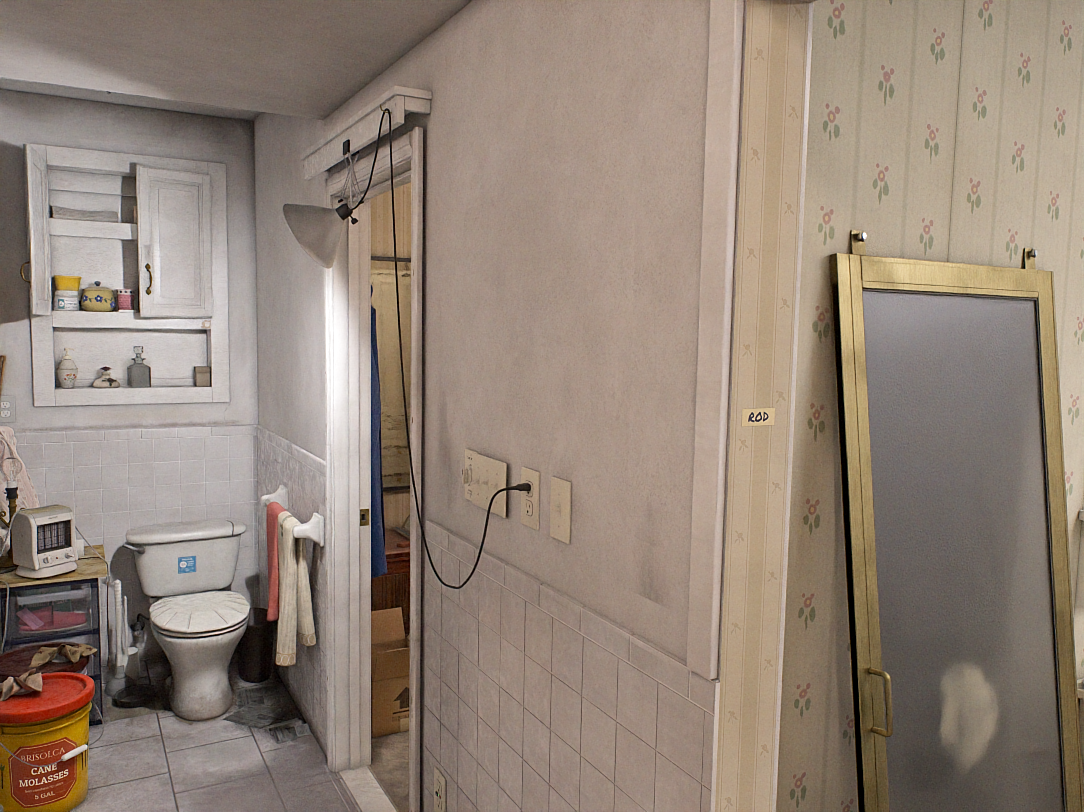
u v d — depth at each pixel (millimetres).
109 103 3741
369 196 2741
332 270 2857
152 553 3719
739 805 1237
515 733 1749
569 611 1540
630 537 1380
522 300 1686
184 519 4040
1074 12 1735
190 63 2328
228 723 3388
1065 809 1707
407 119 2222
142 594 3982
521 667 1717
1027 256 1727
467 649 1955
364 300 2914
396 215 4398
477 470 1862
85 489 3827
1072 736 1726
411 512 2208
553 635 1596
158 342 4043
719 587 1184
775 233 1168
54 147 3641
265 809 2790
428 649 2176
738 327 1152
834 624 1561
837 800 1610
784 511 1225
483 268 1841
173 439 3984
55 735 2695
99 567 3391
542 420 1628
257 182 4003
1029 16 1667
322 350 3051
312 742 3243
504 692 1789
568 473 1548
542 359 1621
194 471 4042
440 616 2096
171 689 3549
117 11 1949
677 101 1241
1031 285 1714
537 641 1653
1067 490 1882
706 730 1210
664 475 1295
